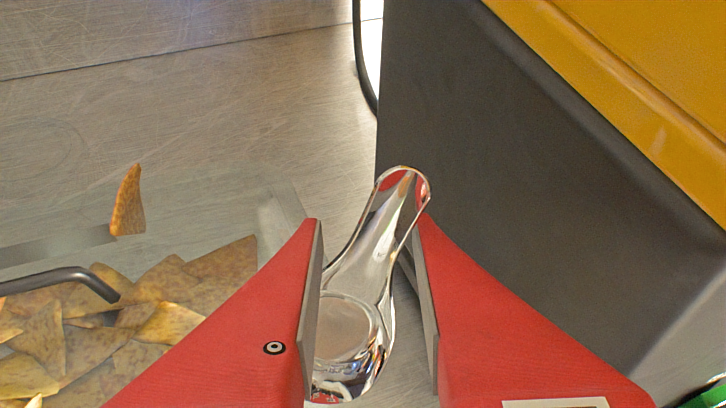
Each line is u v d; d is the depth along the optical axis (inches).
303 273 6.03
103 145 16.43
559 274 7.12
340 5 20.47
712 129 4.51
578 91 5.85
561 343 4.80
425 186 6.31
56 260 13.75
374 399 11.74
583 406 4.15
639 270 5.74
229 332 5.12
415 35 8.93
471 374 4.50
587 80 5.64
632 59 5.04
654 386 7.61
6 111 17.27
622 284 6.05
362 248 7.08
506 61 6.84
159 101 17.82
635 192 5.48
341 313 8.06
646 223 5.46
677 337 6.09
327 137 16.98
